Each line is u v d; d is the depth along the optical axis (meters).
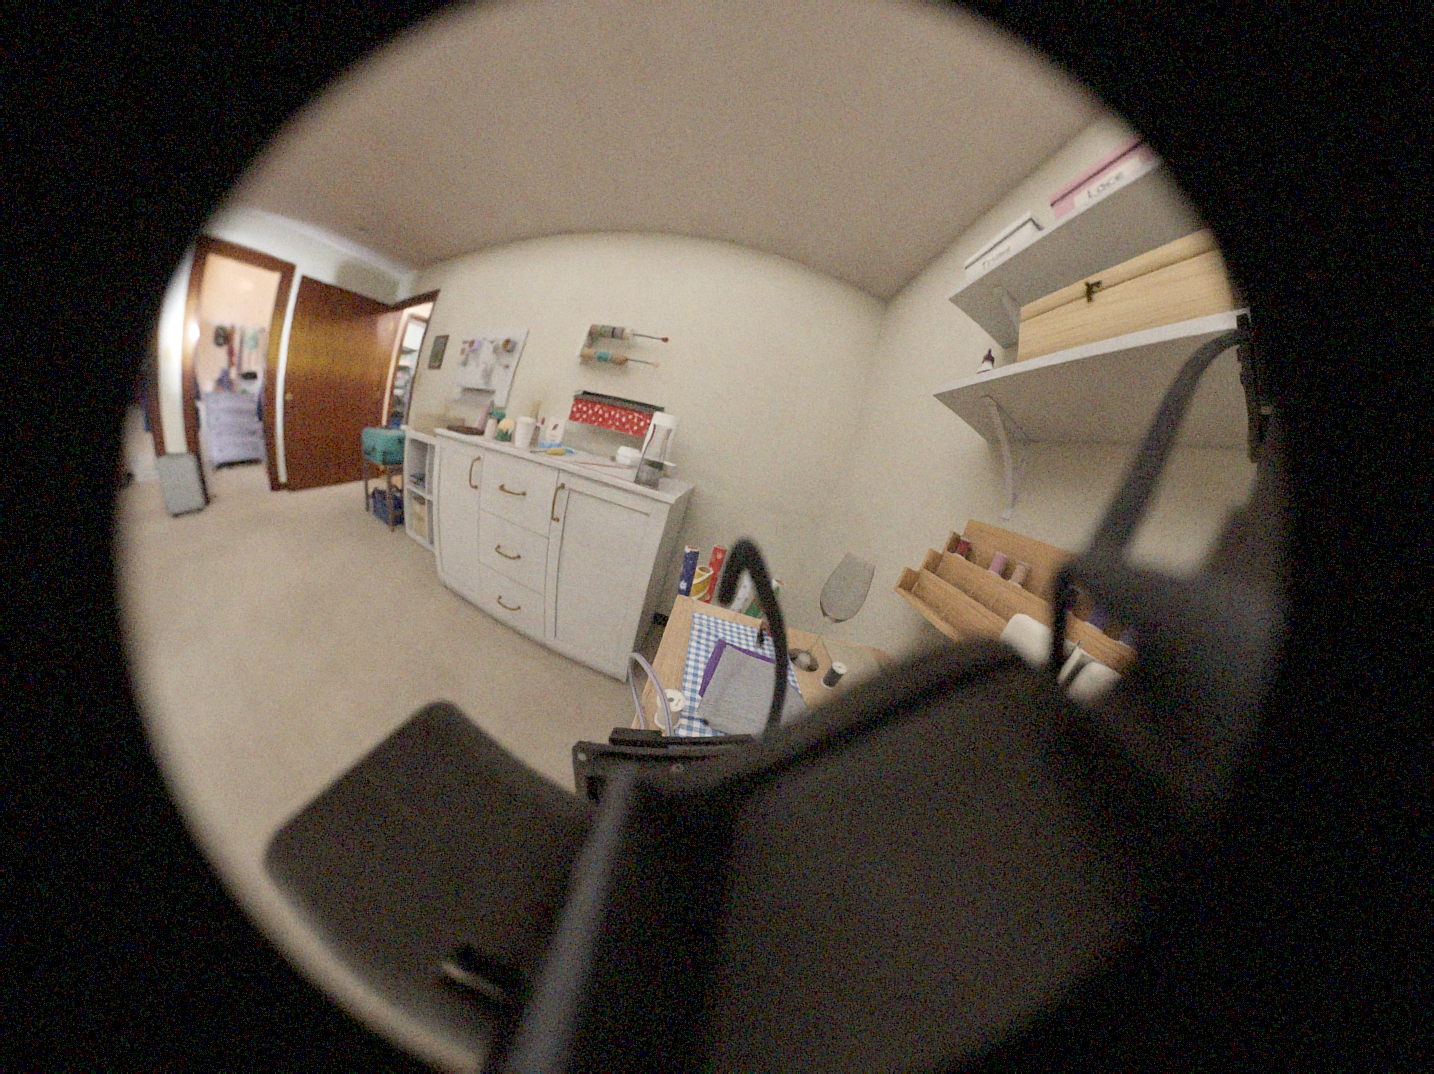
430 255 0.726
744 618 0.559
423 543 1.208
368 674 0.421
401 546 1.078
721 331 1.115
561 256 0.953
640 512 0.836
